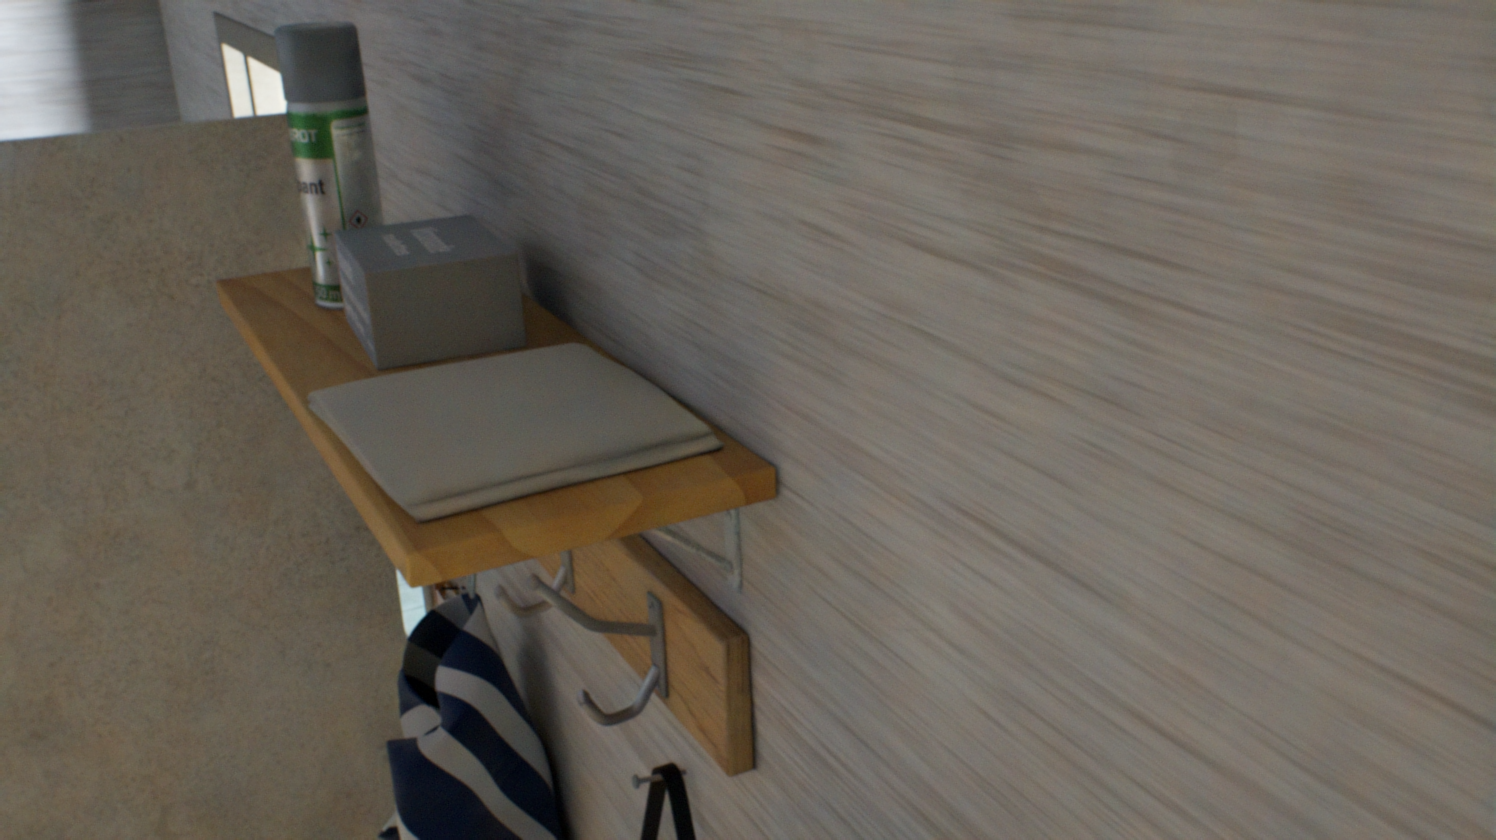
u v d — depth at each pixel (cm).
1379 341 37.6
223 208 136.6
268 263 140.1
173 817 154.0
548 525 66.7
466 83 106.1
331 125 96.5
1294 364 40.4
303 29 94.4
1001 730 58.1
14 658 141.3
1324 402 39.7
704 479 70.5
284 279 109.6
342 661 156.9
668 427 74.6
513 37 94.5
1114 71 44.5
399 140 127.7
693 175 73.8
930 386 57.7
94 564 141.8
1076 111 46.5
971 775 61.0
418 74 117.5
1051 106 47.5
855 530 65.9
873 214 58.9
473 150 108.0
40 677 143.0
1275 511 42.2
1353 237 37.7
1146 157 44.0
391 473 70.2
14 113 267.7
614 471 71.1
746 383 73.2
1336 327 38.8
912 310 57.7
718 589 82.2
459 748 112.2
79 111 272.6
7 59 264.5
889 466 61.9
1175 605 47.0
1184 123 42.3
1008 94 49.4
